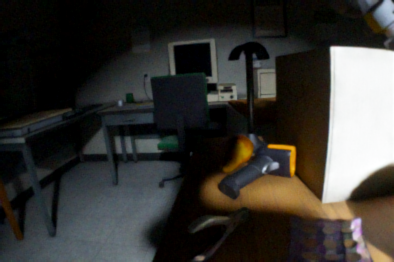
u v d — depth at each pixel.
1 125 1.475
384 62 0.311
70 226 1.603
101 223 1.647
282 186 0.450
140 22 2.480
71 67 2.693
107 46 2.585
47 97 2.376
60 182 2.379
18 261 1.159
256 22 2.353
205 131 2.222
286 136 0.564
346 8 0.343
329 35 2.300
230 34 2.424
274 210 0.375
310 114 0.413
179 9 2.405
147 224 1.626
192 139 1.990
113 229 1.575
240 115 1.275
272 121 1.040
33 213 1.757
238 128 1.353
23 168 1.914
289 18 2.309
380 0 0.360
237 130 1.389
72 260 1.252
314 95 0.389
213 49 1.947
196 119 1.783
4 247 1.259
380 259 0.227
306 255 0.268
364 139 0.345
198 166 0.584
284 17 2.297
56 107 2.536
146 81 2.643
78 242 1.426
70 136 2.704
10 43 1.512
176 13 2.419
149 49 2.549
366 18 0.419
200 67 2.019
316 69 0.370
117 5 2.449
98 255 1.311
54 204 1.919
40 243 1.381
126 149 2.894
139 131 2.746
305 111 0.435
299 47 2.378
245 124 1.165
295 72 0.469
